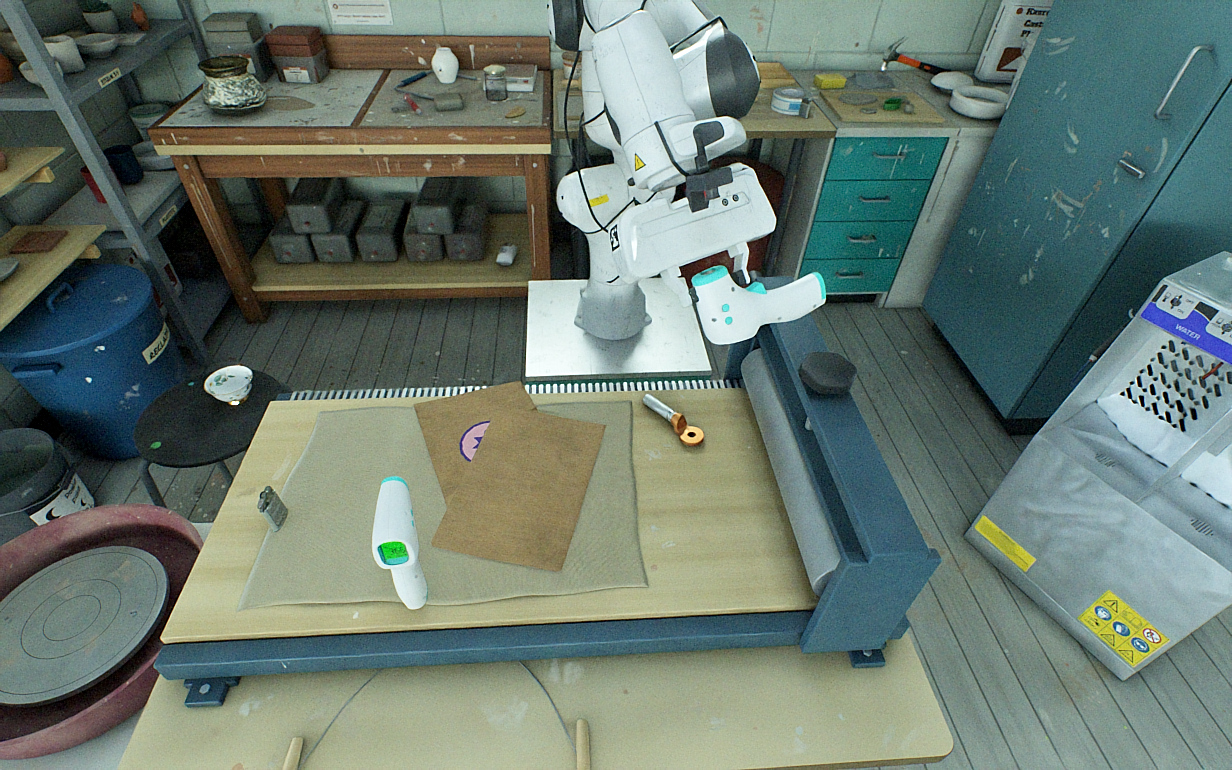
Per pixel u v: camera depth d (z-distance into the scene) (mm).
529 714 742
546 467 932
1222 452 1361
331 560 815
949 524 1802
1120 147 1539
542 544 838
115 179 1778
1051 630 1575
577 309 1545
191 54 2283
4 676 990
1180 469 1376
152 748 706
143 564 1138
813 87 2304
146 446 1355
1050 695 1459
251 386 1448
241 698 747
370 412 1011
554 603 780
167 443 1362
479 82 2255
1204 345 1205
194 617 756
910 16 2357
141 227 1882
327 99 2093
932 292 2347
